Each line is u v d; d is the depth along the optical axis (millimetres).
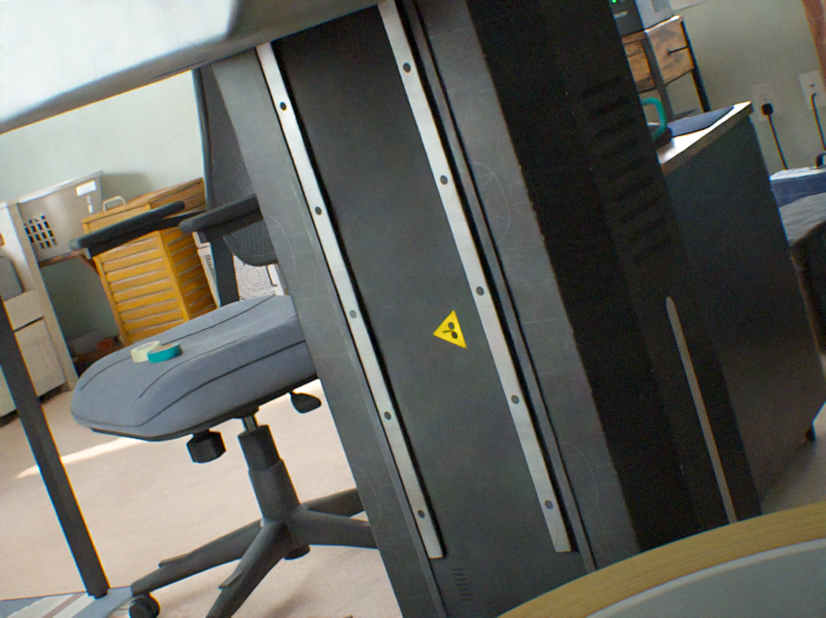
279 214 897
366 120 837
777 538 194
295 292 909
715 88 4939
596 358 806
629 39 4425
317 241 884
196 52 627
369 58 823
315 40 840
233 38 616
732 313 2347
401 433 891
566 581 858
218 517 3470
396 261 856
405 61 806
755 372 2384
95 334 6165
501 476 861
